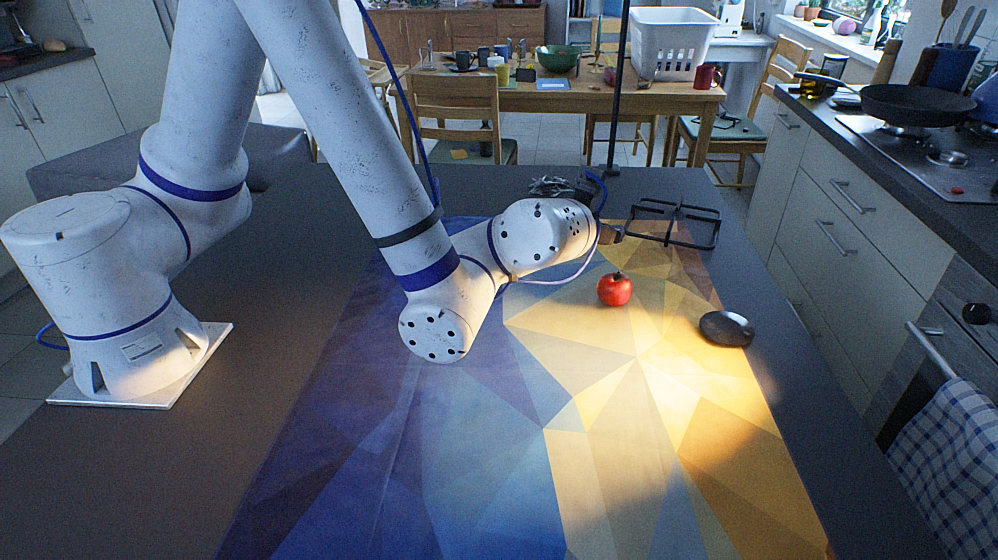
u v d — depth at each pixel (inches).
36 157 96.39
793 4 130.02
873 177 50.34
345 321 39.23
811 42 115.62
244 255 47.36
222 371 35.01
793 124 71.02
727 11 134.12
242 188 37.95
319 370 34.93
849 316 55.38
